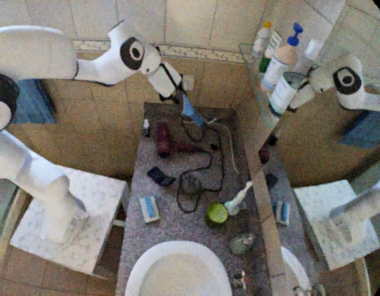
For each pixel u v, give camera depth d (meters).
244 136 1.070
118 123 1.337
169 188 0.968
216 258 0.793
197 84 1.096
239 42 0.910
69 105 1.211
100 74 0.628
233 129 1.196
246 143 1.036
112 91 1.133
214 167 1.065
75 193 0.925
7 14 0.762
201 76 1.057
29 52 0.353
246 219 0.912
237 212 0.913
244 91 1.109
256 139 0.921
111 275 1.054
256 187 0.888
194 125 1.235
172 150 1.105
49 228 0.746
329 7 0.470
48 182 0.546
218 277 0.750
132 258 0.772
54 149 1.568
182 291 0.826
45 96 1.075
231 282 0.752
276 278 0.657
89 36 0.884
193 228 0.867
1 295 1.186
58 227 0.749
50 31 0.390
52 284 1.321
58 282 1.336
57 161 1.705
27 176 0.547
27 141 1.488
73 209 0.789
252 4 0.778
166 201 0.928
